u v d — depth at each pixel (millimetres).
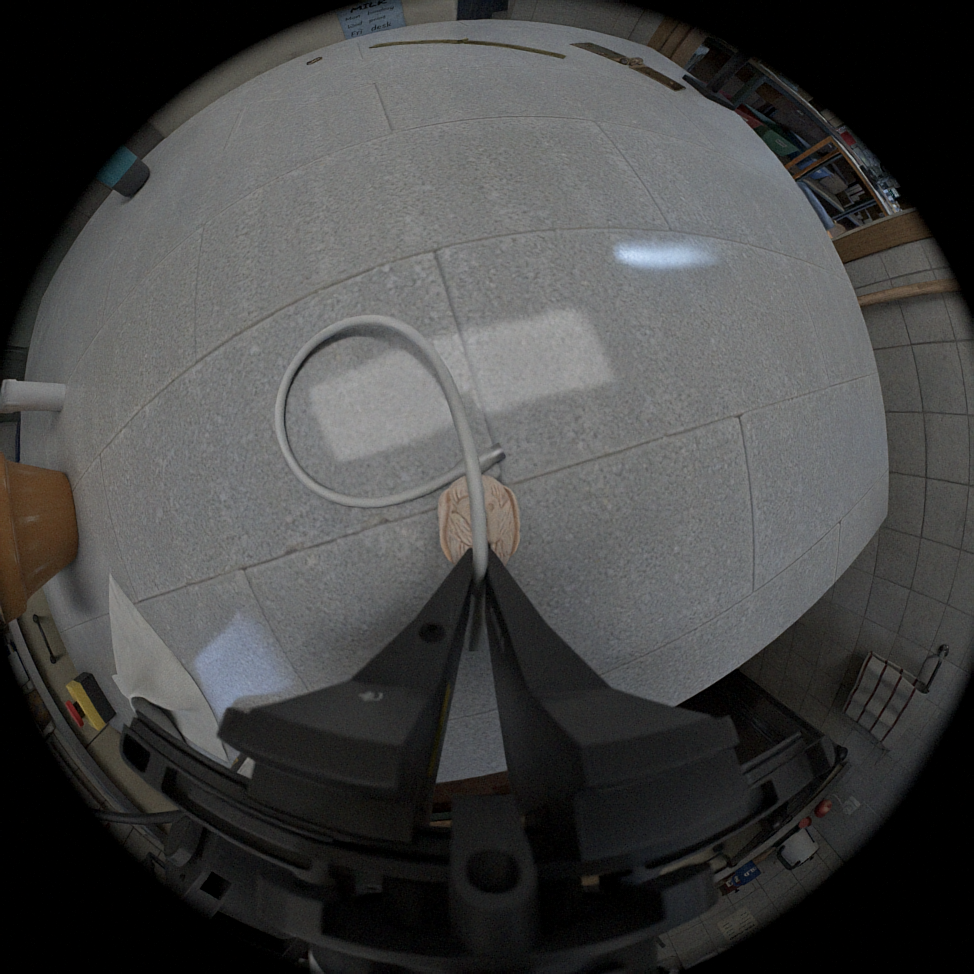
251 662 136
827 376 146
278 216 103
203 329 109
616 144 111
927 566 213
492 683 148
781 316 136
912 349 176
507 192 115
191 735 138
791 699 746
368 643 140
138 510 117
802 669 709
